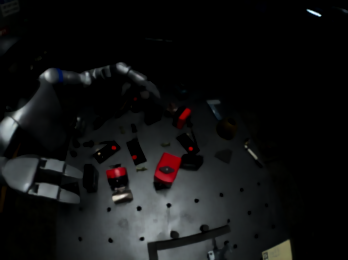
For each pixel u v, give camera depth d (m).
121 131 0.574
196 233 0.386
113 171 0.382
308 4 5.937
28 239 0.629
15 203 0.771
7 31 0.738
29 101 0.284
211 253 0.340
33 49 1.270
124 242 0.334
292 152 1.873
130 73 0.534
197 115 0.733
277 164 1.671
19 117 0.253
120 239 0.337
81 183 0.419
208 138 0.648
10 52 0.164
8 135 0.219
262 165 0.578
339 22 1.681
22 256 0.494
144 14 7.423
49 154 0.401
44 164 0.211
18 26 0.892
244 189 0.510
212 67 3.164
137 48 3.231
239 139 0.678
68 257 0.252
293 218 1.173
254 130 2.018
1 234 0.502
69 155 0.471
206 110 0.772
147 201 0.433
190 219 0.415
